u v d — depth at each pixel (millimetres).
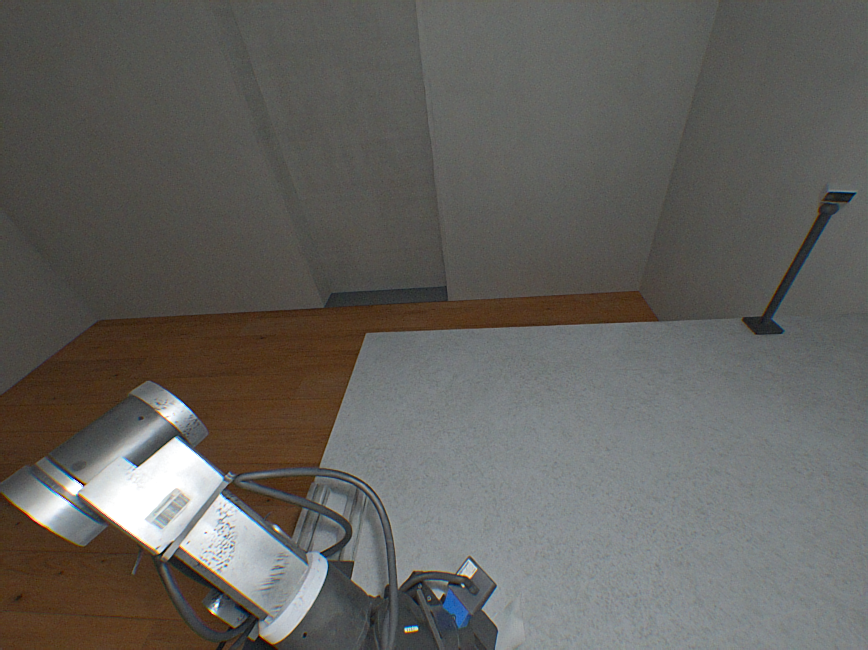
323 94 1927
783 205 1215
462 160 1916
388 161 2118
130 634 1181
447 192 2026
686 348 874
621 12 1514
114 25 1649
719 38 1485
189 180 2076
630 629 486
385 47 1785
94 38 1685
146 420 251
